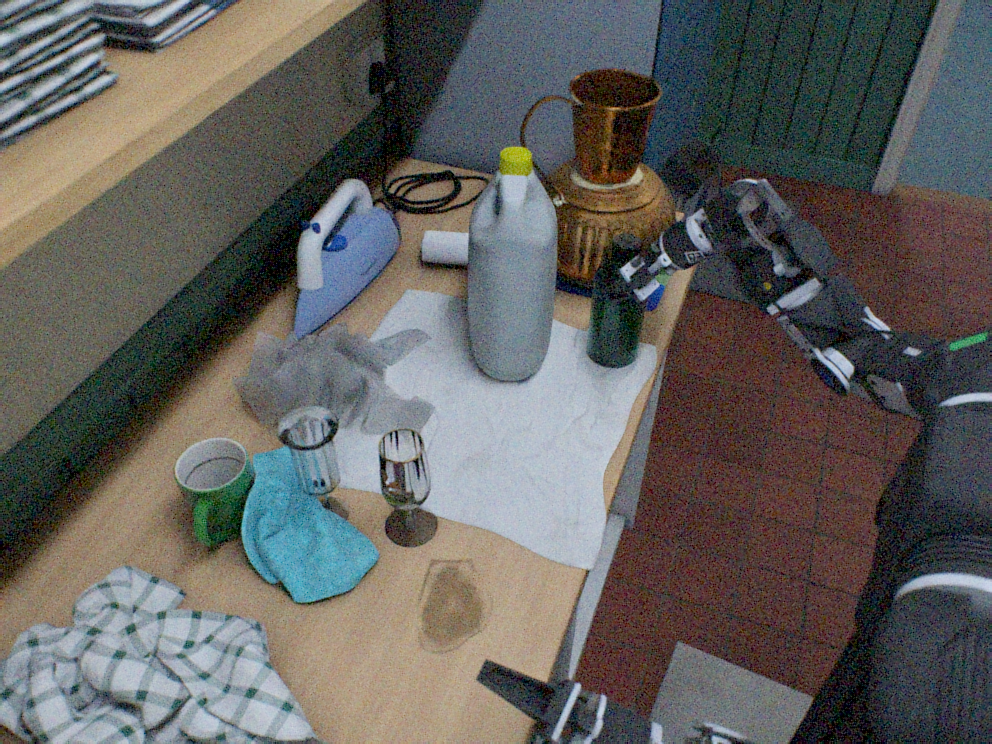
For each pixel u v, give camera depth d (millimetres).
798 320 930
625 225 1202
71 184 532
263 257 1287
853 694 834
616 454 1066
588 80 1198
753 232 915
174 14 683
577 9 1325
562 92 1426
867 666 782
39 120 576
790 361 2550
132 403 1108
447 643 874
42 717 748
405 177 1540
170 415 1105
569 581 930
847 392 954
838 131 3169
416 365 1180
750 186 950
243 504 935
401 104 1552
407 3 1417
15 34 535
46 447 952
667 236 1015
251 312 1261
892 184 3229
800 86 3109
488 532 976
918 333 2652
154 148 594
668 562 2022
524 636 881
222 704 783
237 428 1090
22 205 510
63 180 531
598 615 1916
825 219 3120
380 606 905
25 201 513
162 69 652
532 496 1015
